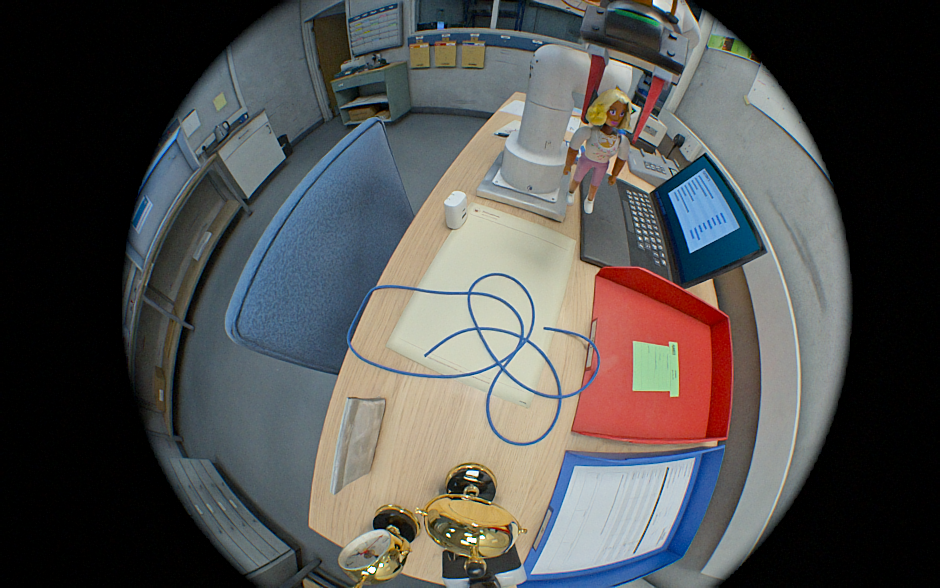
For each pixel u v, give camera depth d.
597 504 0.208
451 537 0.101
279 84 0.901
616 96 0.090
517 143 0.337
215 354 0.780
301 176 1.502
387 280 0.322
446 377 0.272
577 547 0.175
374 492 0.202
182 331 0.712
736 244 0.214
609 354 0.300
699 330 0.331
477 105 1.866
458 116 2.002
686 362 0.302
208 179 0.732
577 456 0.219
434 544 0.177
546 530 0.182
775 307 0.168
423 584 0.465
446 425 0.253
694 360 0.304
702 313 0.316
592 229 0.378
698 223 0.306
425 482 0.219
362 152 0.271
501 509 0.155
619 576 0.111
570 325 0.318
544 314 0.321
